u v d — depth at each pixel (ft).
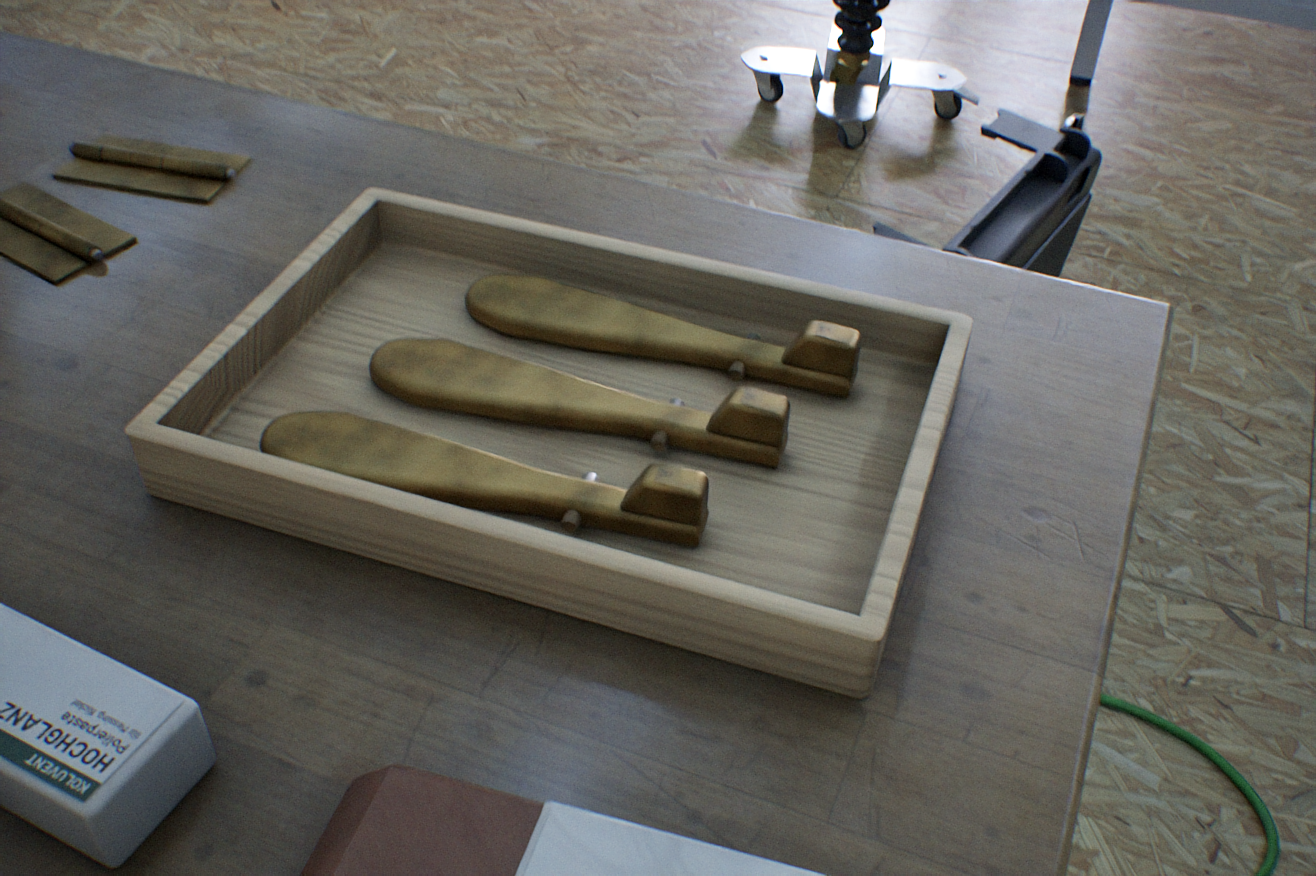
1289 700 4.575
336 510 1.381
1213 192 7.164
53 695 1.158
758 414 1.456
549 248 1.745
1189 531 5.189
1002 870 1.160
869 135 7.543
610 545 1.409
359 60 8.086
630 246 1.716
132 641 1.327
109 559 1.410
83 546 1.423
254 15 8.531
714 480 1.490
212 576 1.395
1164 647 4.739
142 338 1.701
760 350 1.615
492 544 1.329
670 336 1.631
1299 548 5.134
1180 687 4.605
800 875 1.047
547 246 1.744
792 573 1.386
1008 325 1.773
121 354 1.675
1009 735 1.269
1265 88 8.128
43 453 1.532
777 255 1.885
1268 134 7.680
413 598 1.380
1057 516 1.498
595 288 1.761
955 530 1.477
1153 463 5.486
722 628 1.292
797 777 1.227
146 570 1.399
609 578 1.301
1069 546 1.463
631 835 1.069
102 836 1.100
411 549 1.381
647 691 1.297
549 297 1.687
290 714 1.265
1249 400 5.817
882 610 1.255
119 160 2.009
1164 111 7.862
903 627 1.368
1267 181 7.269
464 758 1.233
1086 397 1.661
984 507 1.506
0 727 1.132
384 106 7.650
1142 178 7.257
